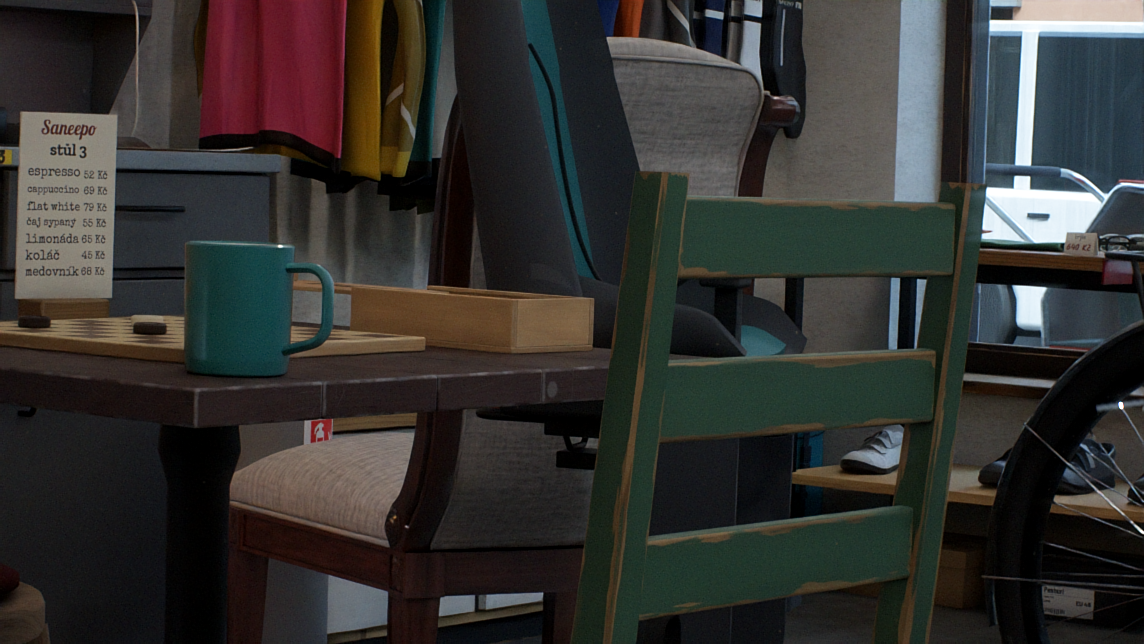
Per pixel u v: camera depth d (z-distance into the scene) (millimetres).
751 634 3341
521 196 3099
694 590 1942
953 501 5805
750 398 1953
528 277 3096
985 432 6359
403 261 5626
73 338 2245
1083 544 6209
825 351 6622
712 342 3061
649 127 3599
